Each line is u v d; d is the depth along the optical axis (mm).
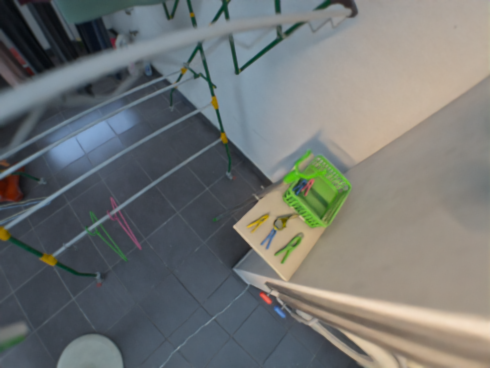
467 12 324
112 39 1758
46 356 801
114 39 1768
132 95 1655
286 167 1275
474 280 138
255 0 690
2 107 97
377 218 371
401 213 314
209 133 1668
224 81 1175
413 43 444
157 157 1465
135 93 1672
